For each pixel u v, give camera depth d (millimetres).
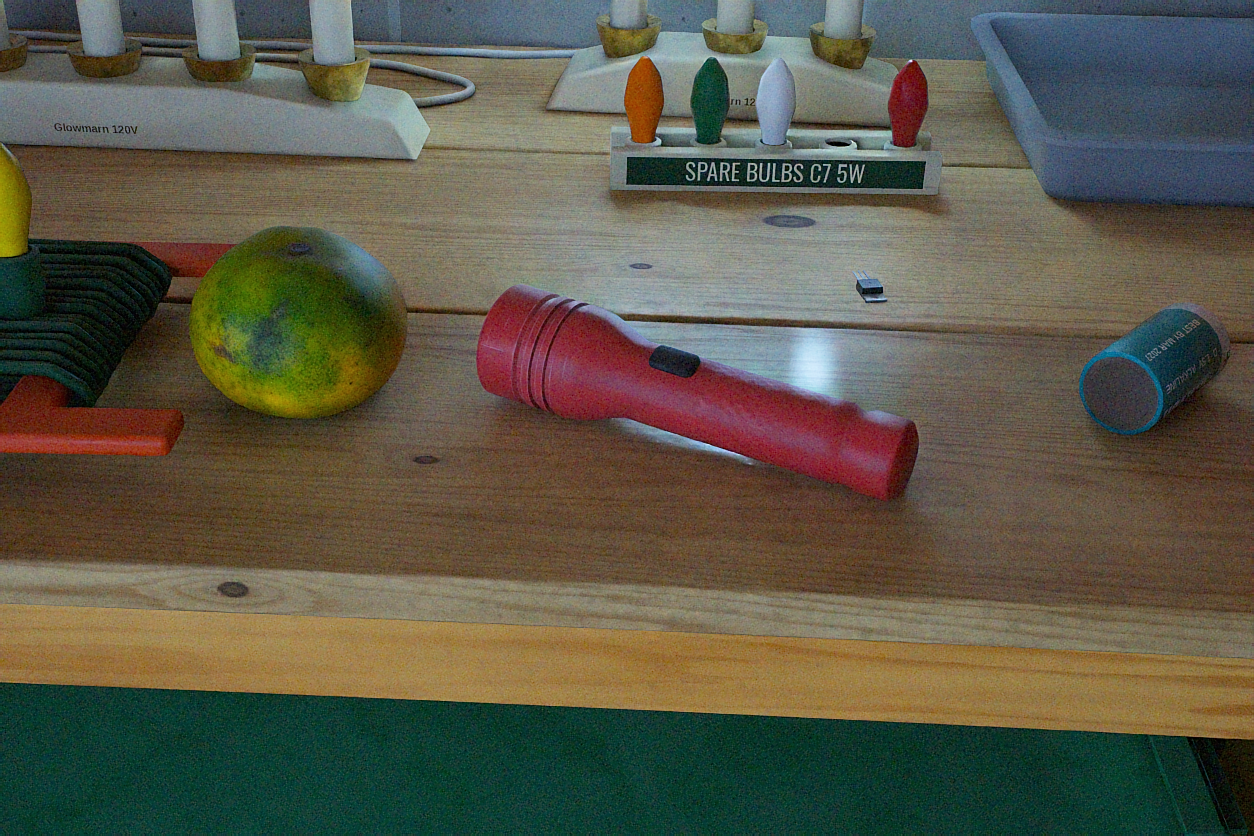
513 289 593
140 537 524
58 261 631
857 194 811
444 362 638
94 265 633
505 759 816
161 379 621
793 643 519
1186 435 598
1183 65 973
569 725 841
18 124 841
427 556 517
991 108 938
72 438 535
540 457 574
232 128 836
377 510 541
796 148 831
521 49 1027
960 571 516
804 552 524
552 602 509
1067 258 743
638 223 772
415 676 533
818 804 792
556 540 527
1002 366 645
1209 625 501
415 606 513
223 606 516
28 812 778
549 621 513
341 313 565
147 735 828
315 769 808
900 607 504
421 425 593
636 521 538
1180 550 529
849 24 893
